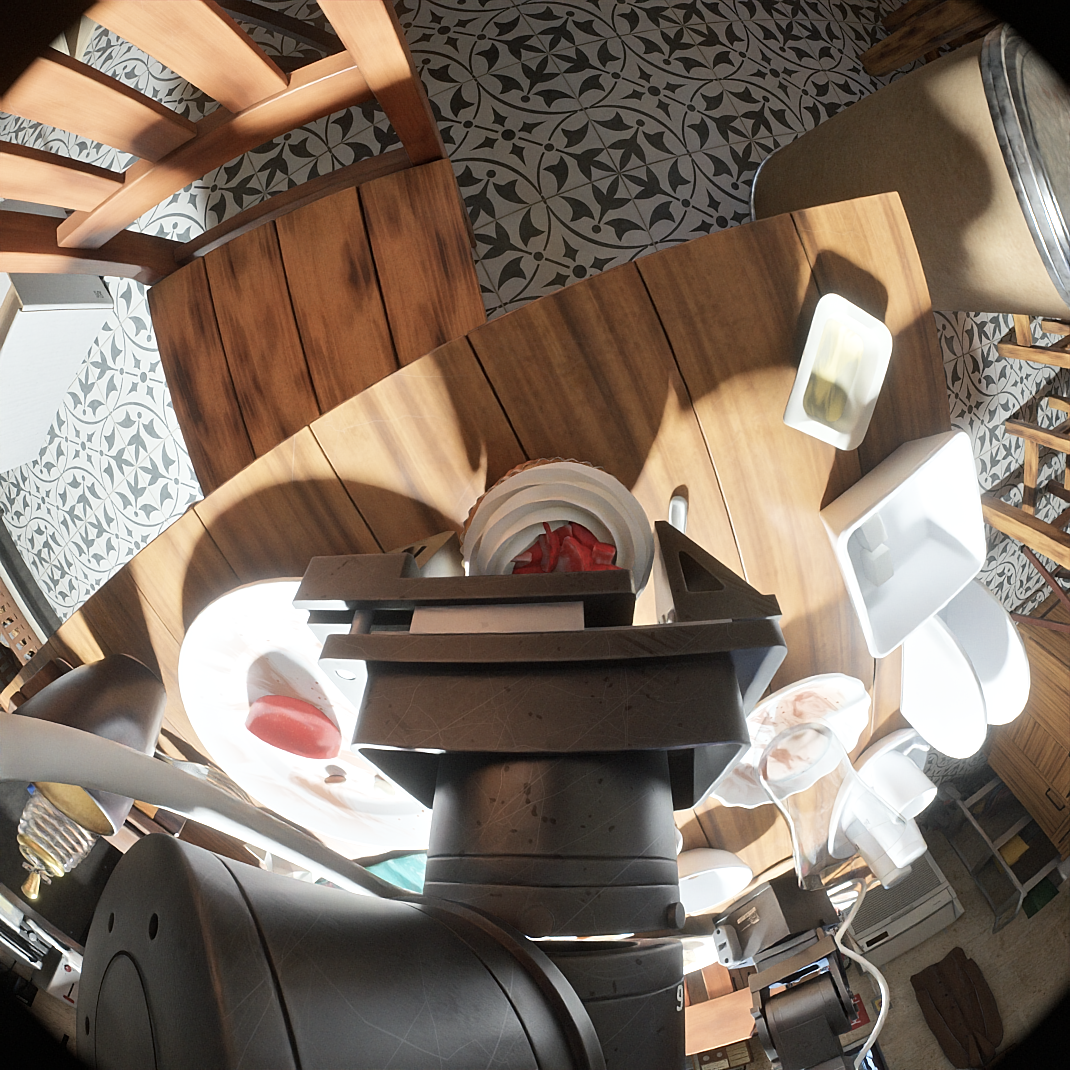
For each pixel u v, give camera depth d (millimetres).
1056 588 961
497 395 166
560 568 142
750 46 567
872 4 438
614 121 667
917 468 145
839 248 144
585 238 770
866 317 145
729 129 668
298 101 208
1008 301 349
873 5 439
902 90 283
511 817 74
